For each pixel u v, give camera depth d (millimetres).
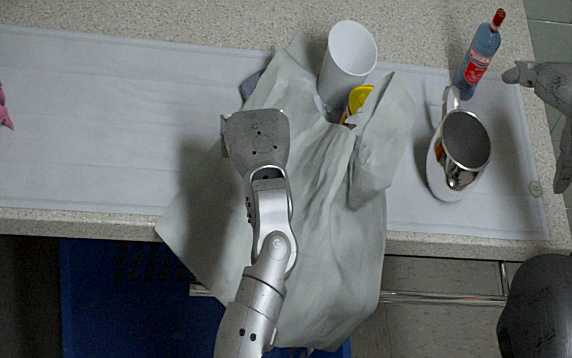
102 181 1685
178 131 1756
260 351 1469
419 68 1940
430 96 1922
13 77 1715
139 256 2691
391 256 2886
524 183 1903
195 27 1846
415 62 1945
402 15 1979
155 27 1824
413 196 1829
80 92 1736
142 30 1815
